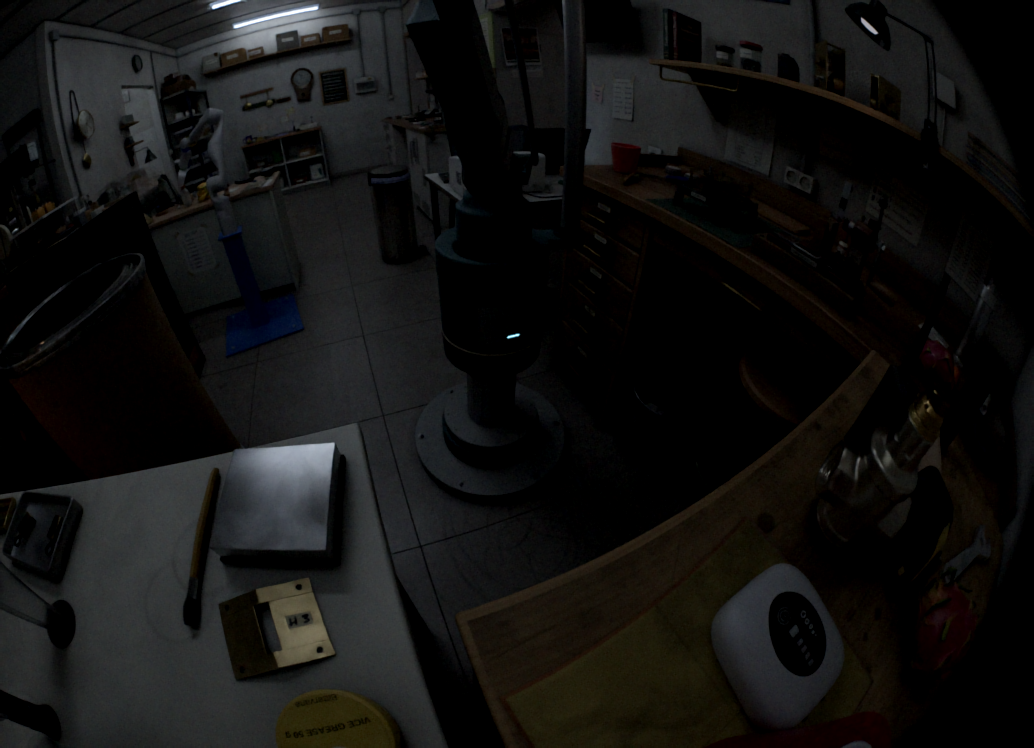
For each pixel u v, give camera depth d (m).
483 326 0.936
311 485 0.268
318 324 2.138
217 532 0.234
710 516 0.219
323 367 1.833
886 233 0.500
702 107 1.029
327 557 0.235
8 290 0.779
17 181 1.402
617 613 0.181
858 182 0.544
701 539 0.207
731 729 0.094
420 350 1.882
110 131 2.135
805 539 0.178
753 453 1.196
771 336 1.030
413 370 1.770
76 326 0.589
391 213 2.430
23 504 0.235
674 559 0.201
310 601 0.217
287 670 0.177
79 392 0.636
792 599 0.123
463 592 0.982
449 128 0.610
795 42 0.508
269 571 0.236
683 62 0.810
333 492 0.270
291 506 0.254
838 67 0.369
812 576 0.153
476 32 0.420
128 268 0.819
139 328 0.785
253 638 0.188
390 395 1.653
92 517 0.254
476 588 0.989
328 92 4.541
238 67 3.860
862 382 0.281
